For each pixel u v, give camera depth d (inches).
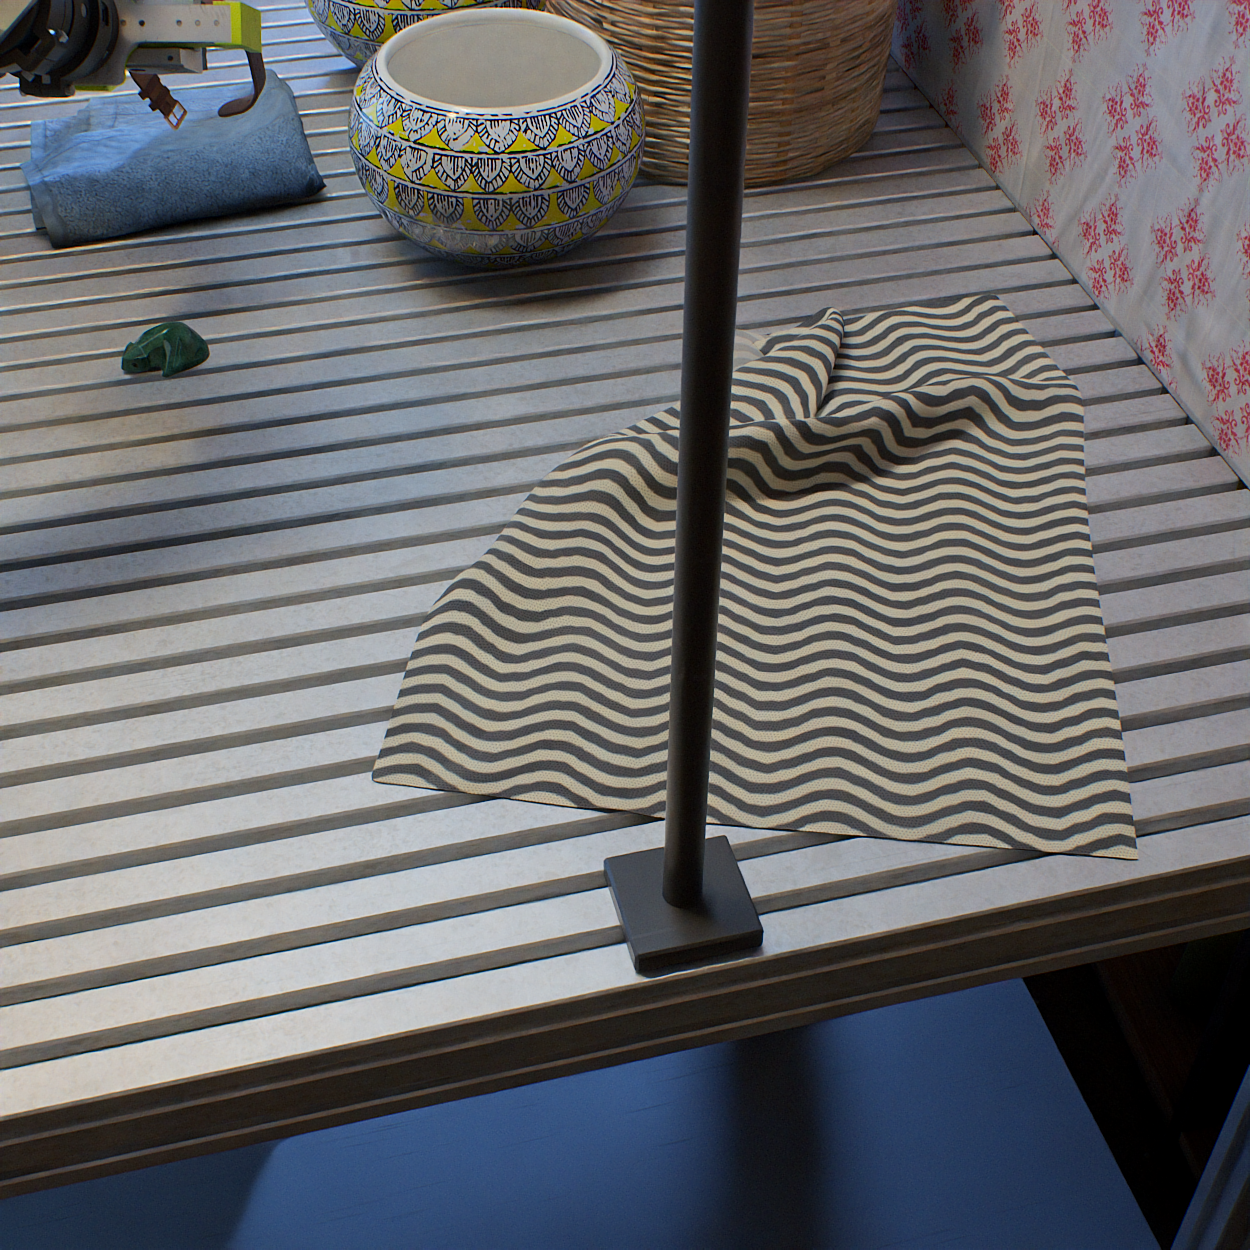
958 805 34.21
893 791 34.46
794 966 31.98
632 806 34.05
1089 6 45.03
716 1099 52.05
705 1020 33.24
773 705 36.13
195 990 30.98
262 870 32.94
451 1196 49.70
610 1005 31.41
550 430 42.94
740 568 39.20
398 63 48.58
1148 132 43.27
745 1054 53.18
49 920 32.06
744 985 31.77
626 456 40.22
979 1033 53.80
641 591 38.63
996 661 37.14
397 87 44.85
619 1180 50.11
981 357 45.29
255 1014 31.07
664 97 49.61
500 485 41.39
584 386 44.28
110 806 34.12
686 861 30.92
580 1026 31.25
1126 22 43.42
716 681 36.62
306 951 31.61
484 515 40.56
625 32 48.79
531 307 46.87
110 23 35.53
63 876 33.19
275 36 58.57
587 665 36.93
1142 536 40.33
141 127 51.86
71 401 43.62
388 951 31.63
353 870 33.17
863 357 45.24
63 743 35.24
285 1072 30.22
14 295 47.05
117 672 37.05
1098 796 34.41
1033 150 49.33
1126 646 37.58
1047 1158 50.75
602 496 40.02
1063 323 46.56
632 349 45.49
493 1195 49.74
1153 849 33.52
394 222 46.61
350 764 35.01
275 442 42.49
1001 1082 52.56
